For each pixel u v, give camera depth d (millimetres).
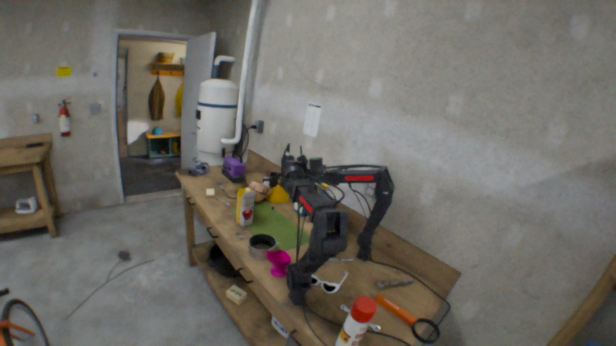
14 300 780
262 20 1781
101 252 1862
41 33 1433
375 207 1023
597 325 466
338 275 1001
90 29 1761
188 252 1970
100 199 2474
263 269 967
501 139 758
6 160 1306
